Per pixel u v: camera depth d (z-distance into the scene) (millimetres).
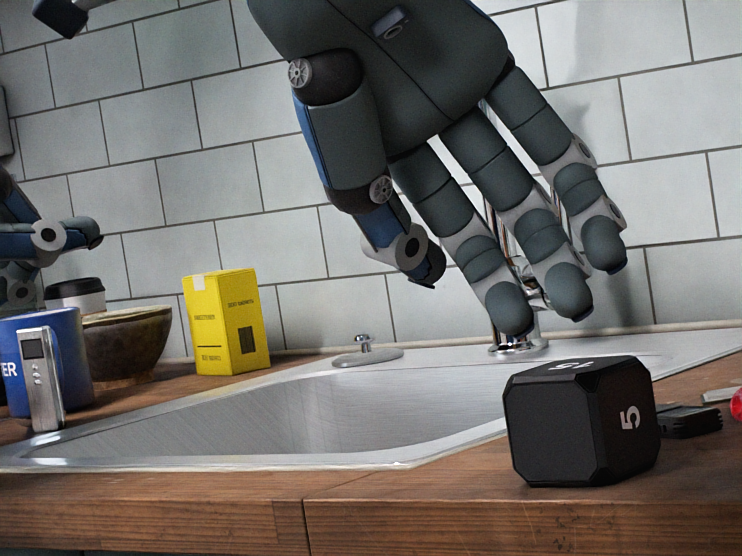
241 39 1888
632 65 1589
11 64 2134
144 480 1218
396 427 1637
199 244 1973
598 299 1647
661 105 1576
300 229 1873
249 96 1893
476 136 1078
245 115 1900
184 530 1128
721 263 1560
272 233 1899
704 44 1541
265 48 1868
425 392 1611
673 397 1218
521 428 977
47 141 2112
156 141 1993
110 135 2040
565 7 1626
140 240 2033
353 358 1687
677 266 1589
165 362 2027
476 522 976
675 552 897
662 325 1603
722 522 877
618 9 1590
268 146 1885
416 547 1006
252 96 1890
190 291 1831
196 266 1981
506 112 1068
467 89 1048
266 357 1813
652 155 1589
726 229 1552
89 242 1461
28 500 1226
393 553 1018
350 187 1038
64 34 962
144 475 1240
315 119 1013
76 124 2075
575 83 1630
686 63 1555
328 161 1030
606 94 1611
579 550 934
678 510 892
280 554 1077
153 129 1993
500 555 969
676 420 1055
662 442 1057
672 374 1319
